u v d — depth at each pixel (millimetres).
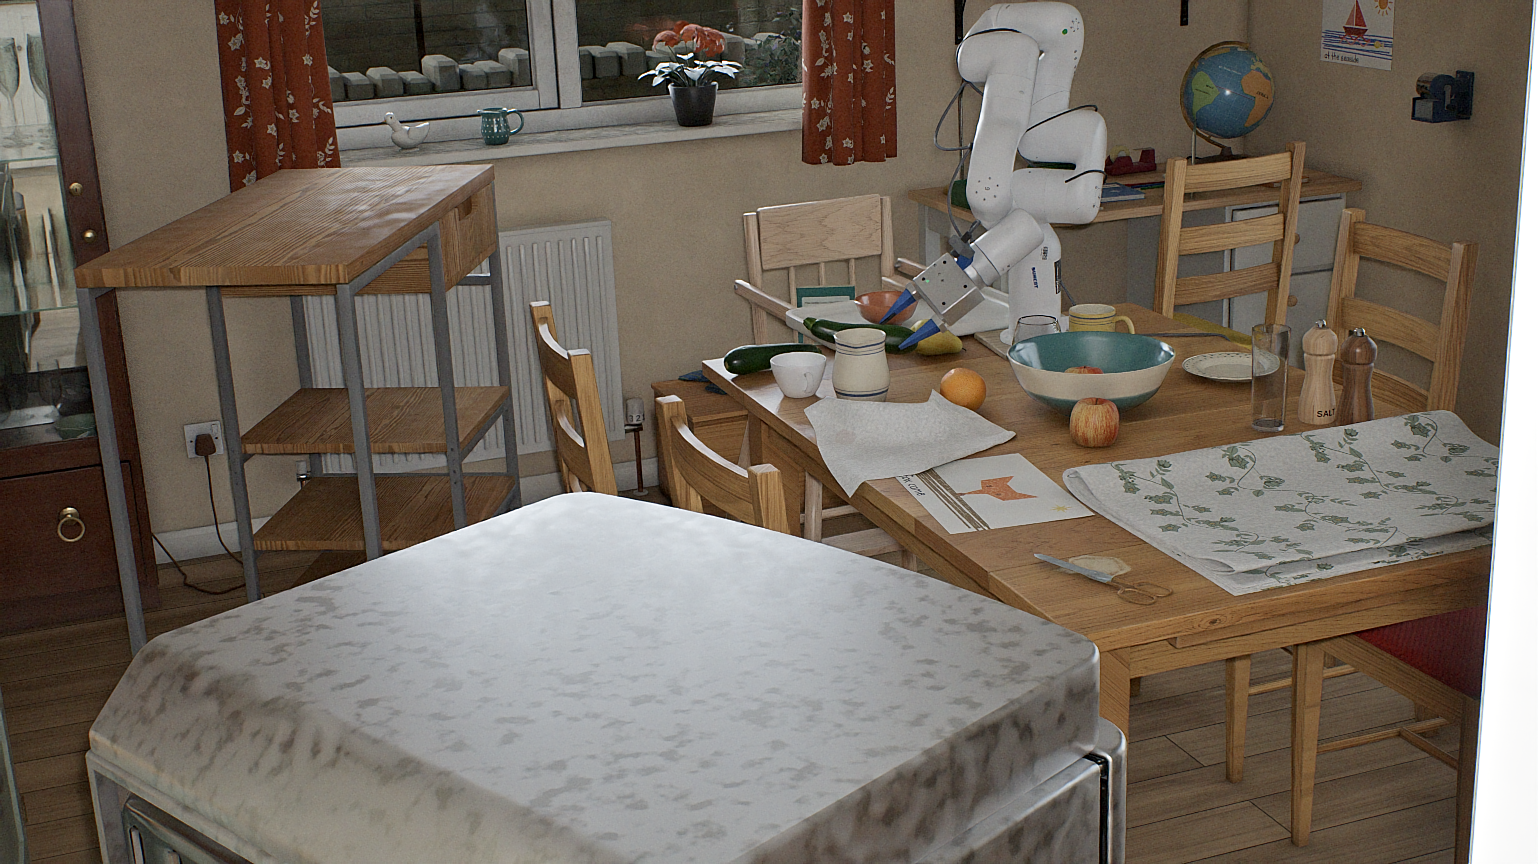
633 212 4953
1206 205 4860
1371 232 3583
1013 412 3114
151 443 4677
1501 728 399
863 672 1646
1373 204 5029
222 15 4368
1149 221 5294
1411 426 2858
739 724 1559
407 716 1599
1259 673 3877
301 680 1678
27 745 3794
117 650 4234
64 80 4037
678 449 2535
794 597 1814
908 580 1843
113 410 4254
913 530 2668
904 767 1480
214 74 4499
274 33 4402
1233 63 5125
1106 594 2365
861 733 1534
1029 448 2931
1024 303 3446
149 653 1769
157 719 1710
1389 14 4858
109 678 4090
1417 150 4833
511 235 4776
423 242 3760
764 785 1457
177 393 4666
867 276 5237
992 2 5150
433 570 1922
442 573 1913
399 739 1558
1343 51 5054
